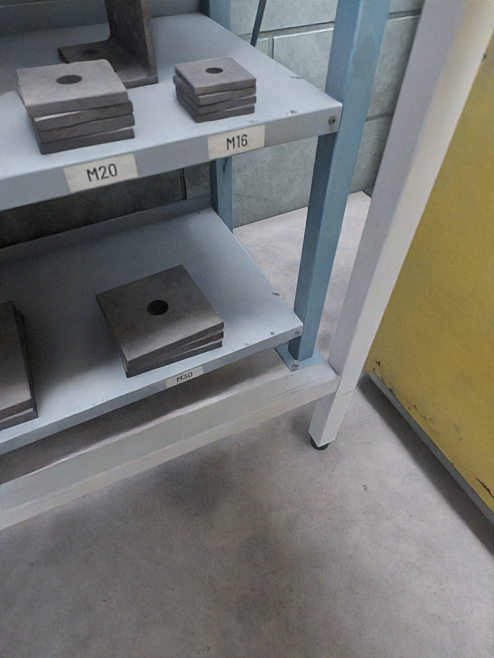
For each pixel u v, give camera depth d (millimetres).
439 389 544
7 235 802
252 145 413
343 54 407
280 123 411
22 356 592
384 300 421
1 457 663
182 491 632
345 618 532
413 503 625
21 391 555
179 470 653
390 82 957
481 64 356
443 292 481
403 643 517
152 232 842
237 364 784
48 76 362
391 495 632
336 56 416
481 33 248
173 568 566
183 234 839
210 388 750
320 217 540
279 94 442
